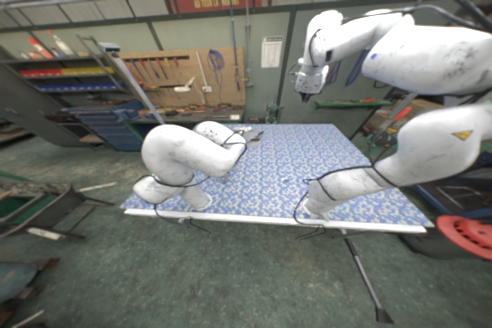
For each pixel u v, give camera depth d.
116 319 0.899
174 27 1.401
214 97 1.993
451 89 0.191
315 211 0.601
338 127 2.317
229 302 0.941
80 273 1.104
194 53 1.559
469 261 1.068
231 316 0.890
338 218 0.609
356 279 1.010
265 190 0.750
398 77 0.219
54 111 2.138
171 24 1.384
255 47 1.492
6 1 1.147
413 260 1.087
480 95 0.203
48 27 1.470
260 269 1.079
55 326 0.885
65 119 1.987
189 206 0.650
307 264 1.093
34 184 1.246
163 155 0.244
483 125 0.168
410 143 0.213
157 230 1.357
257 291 0.979
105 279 1.067
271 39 1.426
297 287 0.988
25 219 1.009
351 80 1.699
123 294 0.994
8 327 0.890
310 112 2.114
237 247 1.209
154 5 3.320
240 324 0.862
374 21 0.278
